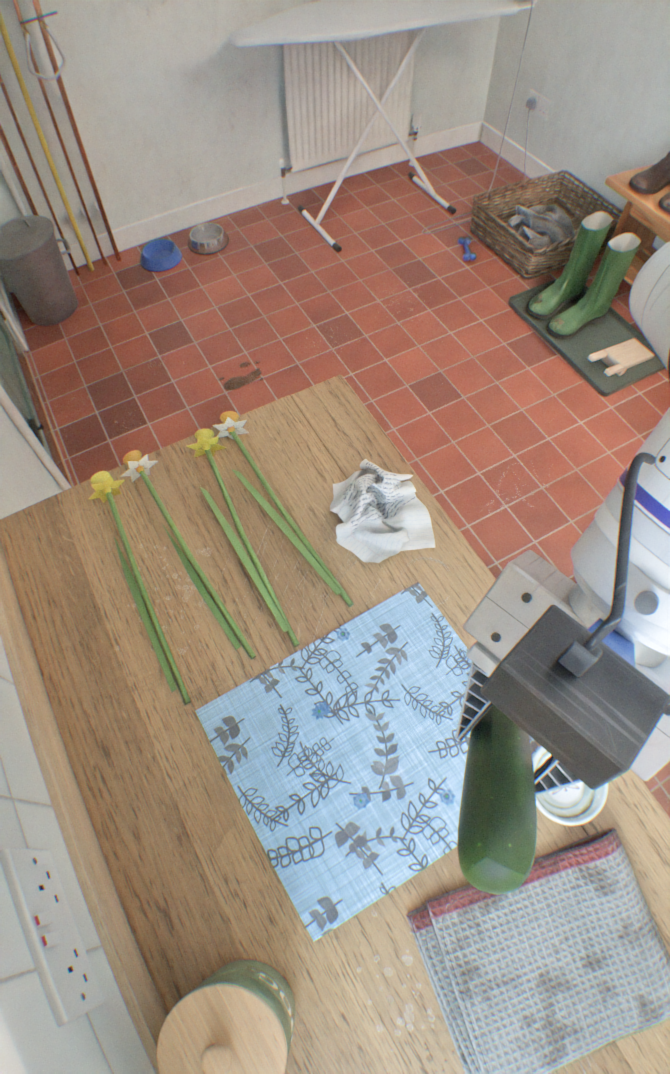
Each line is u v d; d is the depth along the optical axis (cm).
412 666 74.2
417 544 82.4
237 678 73.8
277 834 64.8
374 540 80.7
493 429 207.7
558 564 181.5
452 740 69.7
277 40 181.4
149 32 196.0
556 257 242.8
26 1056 33.2
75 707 72.1
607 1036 53.4
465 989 55.8
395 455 90.6
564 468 199.2
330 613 78.0
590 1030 53.7
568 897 59.9
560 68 240.7
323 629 76.9
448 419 210.1
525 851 31.7
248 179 265.3
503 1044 53.0
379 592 79.4
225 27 207.1
